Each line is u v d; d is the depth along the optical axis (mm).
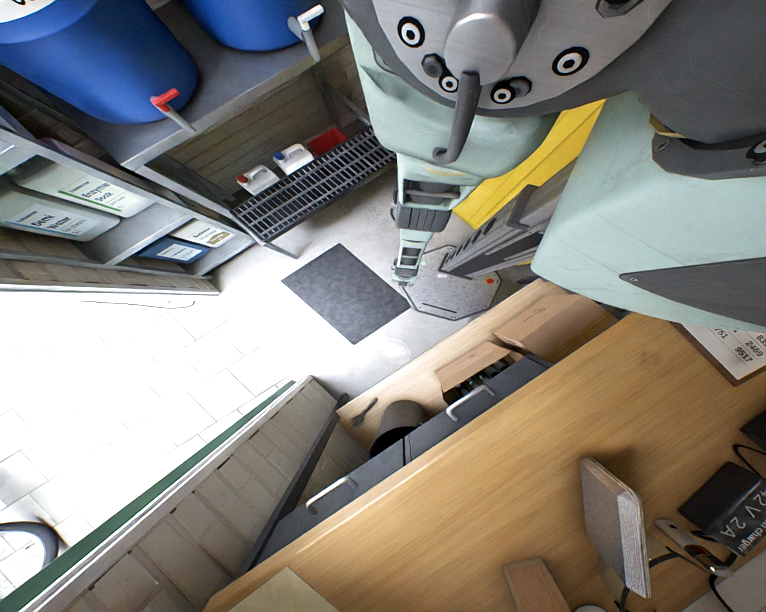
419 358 1072
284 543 454
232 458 644
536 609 322
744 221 75
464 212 1227
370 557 382
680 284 118
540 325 847
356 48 69
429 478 391
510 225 410
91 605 343
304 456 820
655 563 338
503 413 400
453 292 1052
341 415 1054
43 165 602
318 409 1093
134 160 615
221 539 496
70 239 837
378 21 52
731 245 85
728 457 391
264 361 1291
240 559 492
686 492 387
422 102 86
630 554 306
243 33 572
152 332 1306
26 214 659
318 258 1330
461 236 1341
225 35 584
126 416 1271
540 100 59
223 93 620
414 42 52
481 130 90
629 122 110
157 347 1299
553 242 145
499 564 380
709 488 378
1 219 637
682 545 346
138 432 1264
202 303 1318
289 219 997
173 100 581
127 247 834
